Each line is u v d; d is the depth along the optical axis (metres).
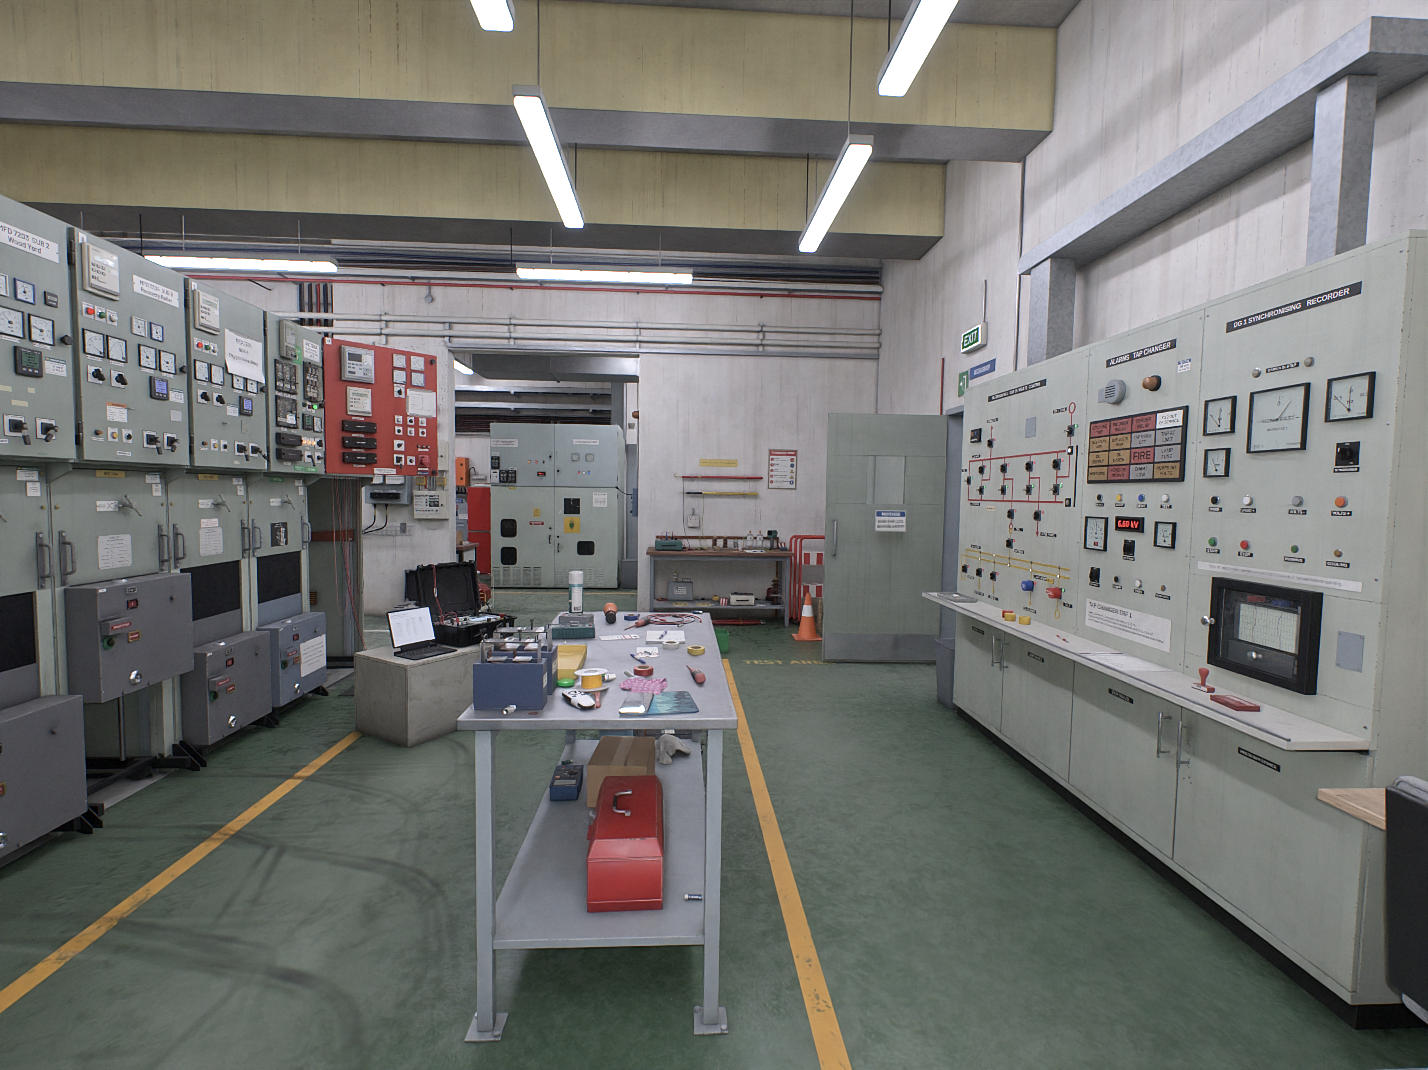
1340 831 1.824
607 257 7.329
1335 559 1.846
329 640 5.307
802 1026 1.792
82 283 2.633
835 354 7.544
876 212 5.729
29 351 2.406
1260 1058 1.711
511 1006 1.846
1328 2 2.354
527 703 1.736
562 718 1.678
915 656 5.698
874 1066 1.670
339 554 5.271
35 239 2.436
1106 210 3.126
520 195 5.557
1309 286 1.932
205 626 3.529
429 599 4.308
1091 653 2.687
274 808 2.961
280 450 3.913
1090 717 2.926
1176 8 3.078
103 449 2.738
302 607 4.435
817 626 7.065
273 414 3.885
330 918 2.211
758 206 5.670
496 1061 1.668
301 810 2.946
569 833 2.293
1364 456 1.771
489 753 1.705
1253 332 2.118
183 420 3.177
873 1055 1.703
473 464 10.811
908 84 2.994
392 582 7.470
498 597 8.864
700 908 1.890
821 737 3.929
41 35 3.741
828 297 7.482
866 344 7.497
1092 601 2.920
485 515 10.427
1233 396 2.177
